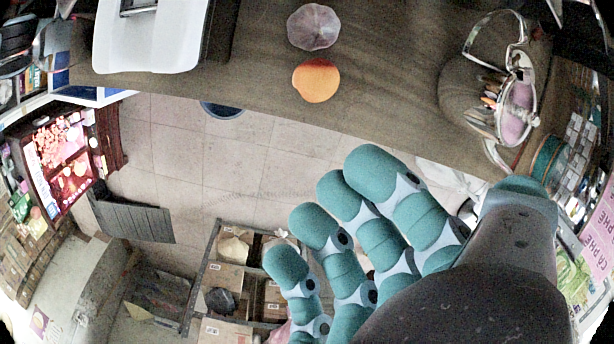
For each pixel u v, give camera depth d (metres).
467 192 0.467
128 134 1.208
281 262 0.088
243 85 0.234
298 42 0.187
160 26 0.095
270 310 1.127
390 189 0.072
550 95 0.233
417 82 0.239
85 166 0.935
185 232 1.756
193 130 1.249
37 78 0.316
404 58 0.222
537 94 0.232
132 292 1.623
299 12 0.168
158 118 1.178
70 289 0.799
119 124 1.156
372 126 0.271
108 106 0.936
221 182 1.474
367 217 0.086
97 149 0.935
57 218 0.606
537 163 0.315
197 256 1.965
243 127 1.267
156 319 1.460
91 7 0.088
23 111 0.317
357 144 1.372
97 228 1.483
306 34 0.177
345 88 0.243
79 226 1.487
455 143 0.291
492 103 0.148
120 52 0.108
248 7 0.185
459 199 1.748
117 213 1.425
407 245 0.077
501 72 0.135
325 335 0.075
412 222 0.063
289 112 0.256
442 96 0.228
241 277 1.199
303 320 0.078
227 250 1.355
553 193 0.327
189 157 1.350
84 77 0.187
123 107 1.097
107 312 1.187
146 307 1.659
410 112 0.262
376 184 0.074
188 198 1.540
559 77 0.200
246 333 0.881
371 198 0.079
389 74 0.234
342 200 0.090
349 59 0.224
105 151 1.017
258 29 0.200
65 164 0.654
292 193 1.557
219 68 0.220
